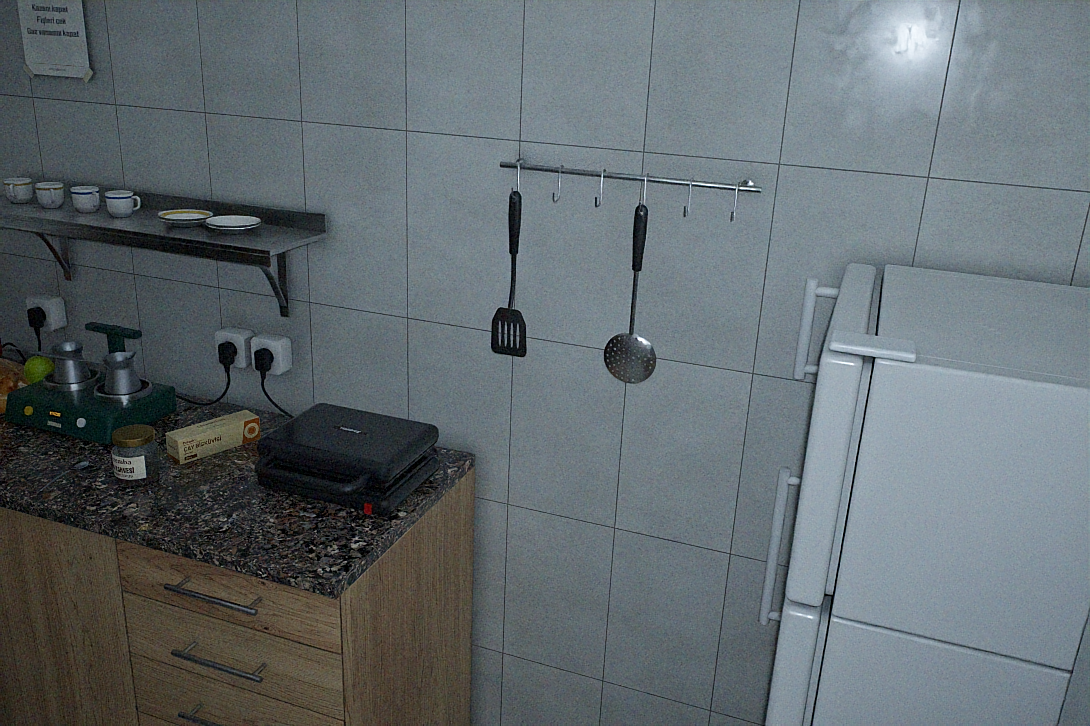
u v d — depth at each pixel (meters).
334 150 1.945
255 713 1.775
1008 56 1.470
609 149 1.739
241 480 1.878
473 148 1.834
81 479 1.851
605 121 1.726
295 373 2.158
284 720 1.752
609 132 1.730
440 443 2.074
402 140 1.883
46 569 1.864
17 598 1.925
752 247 1.701
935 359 1.120
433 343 2.002
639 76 1.680
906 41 1.513
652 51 1.659
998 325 1.272
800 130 1.611
